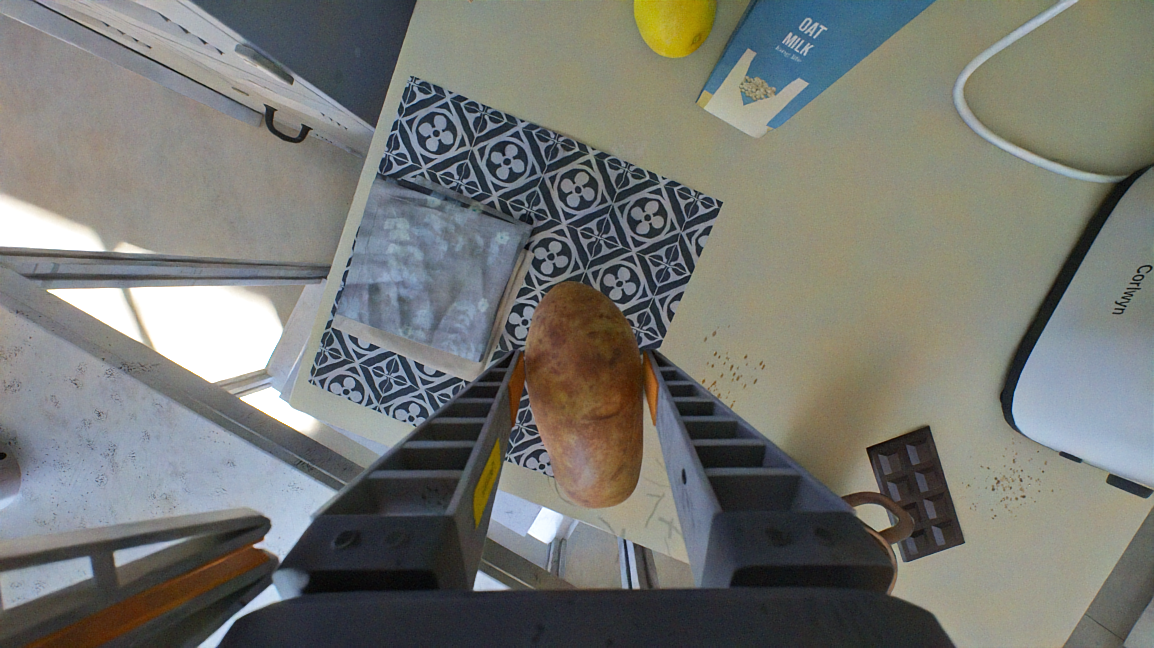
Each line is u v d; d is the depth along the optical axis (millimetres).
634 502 387
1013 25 329
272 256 1104
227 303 1123
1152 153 339
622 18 333
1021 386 346
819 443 377
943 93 336
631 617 59
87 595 62
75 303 1130
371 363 374
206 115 1059
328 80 372
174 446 394
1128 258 307
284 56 322
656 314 363
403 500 97
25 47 1046
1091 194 344
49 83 1056
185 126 1064
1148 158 340
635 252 357
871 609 61
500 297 347
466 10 335
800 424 375
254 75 433
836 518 81
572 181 349
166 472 398
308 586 74
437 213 348
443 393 376
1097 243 330
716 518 83
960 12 328
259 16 292
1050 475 377
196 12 268
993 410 370
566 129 345
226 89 712
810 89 254
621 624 58
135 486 401
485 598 62
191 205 1090
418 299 356
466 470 96
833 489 382
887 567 73
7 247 452
